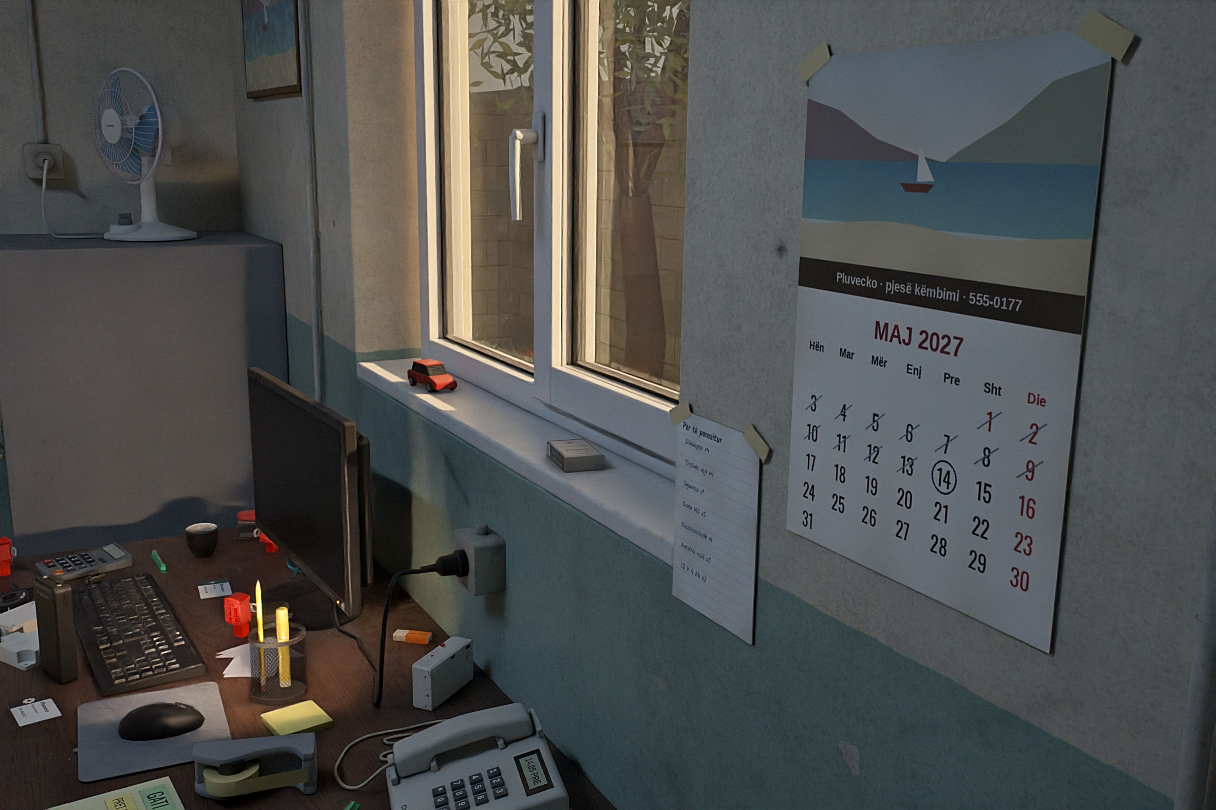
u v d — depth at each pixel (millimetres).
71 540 2635
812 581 1043
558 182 1680
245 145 2998
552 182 1676
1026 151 785
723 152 1105
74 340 2556
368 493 1807
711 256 1139
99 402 2606
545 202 1694
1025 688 834
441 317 2267
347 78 2169
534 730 1482
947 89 842
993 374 828
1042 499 799
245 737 1588
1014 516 823
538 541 1574
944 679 906
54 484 2594
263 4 2613
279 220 2742
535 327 1765
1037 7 771
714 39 1102
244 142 3005
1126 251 728
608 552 1393
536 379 1779
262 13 2629
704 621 1213
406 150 2250
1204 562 701
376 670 1780
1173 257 700
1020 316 802
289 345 2770
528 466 1581
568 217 1698
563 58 1647
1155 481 725
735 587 1148
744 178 1079
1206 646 681
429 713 1661
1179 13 683
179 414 2694
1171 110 693
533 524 1584
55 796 1443
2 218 2867
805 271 1005
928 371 885
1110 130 731
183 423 2702
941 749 916
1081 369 766
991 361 828
